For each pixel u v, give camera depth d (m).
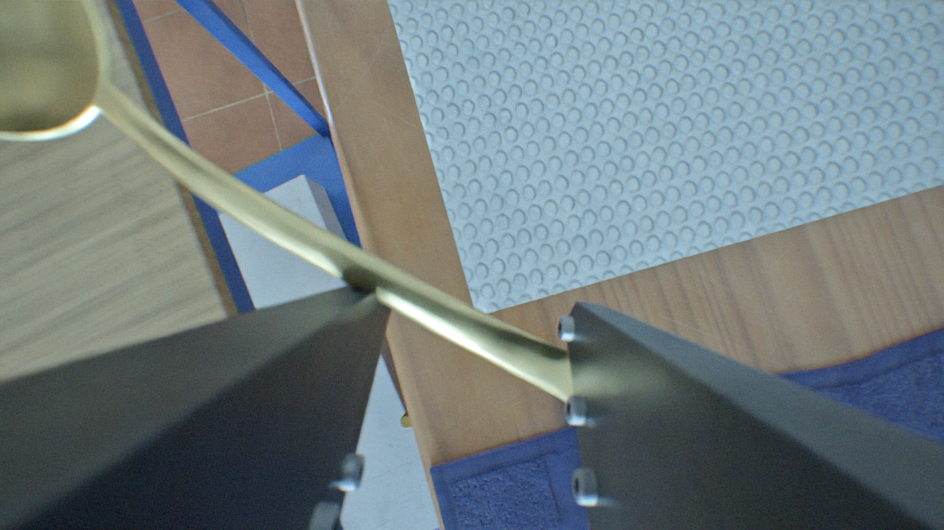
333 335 0.058
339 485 0.070
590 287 0.199
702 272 0.197
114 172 0.312
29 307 0.307
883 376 0.184
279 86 0.740
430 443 0.197
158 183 0.309
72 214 0.311
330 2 0.221
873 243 0.193
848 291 0.192
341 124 0.215
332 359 0.059
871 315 0.190
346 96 0.216
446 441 0.197
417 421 0.199
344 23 0.220
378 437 0.789
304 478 0.052
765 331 0.192
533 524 0.188
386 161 0.211
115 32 0.323
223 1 1.172
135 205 0.309
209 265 0.303
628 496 0.061
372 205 0.210
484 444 0.196
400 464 0.782
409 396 0.201
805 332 0.191
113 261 0.306
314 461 0.055
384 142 0.212
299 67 1.139
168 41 1.171
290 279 0.828
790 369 0.190
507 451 0.191
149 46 0.363
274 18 1.157
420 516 0.771
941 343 0.184
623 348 0.068
